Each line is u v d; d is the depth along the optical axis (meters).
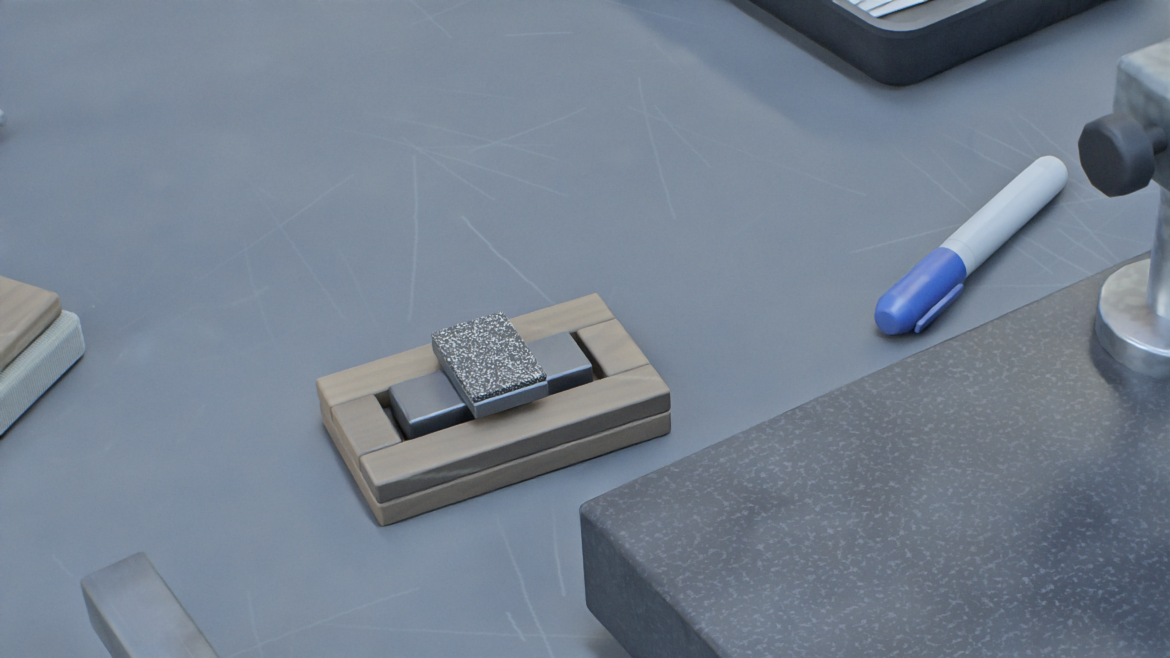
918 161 1.069
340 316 0.993
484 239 1.030
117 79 1.133
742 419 0.942
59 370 0.959
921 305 0.971
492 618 0.864
